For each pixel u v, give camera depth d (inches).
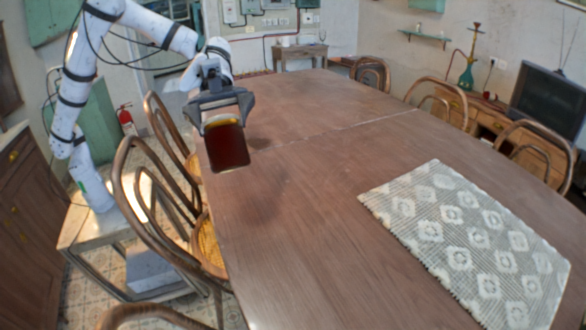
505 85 57.70
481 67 63.93
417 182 20.23
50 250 28.78
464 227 15.47
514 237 13.55
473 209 16.73
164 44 17.31
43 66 49.23
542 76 34.92
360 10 107.52
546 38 37.99
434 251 13.89
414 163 22.86
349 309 11.34
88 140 64.62
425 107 94.30
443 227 15.56
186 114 14.85
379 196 18.69
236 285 12.64
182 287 33.51
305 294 12.25
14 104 30.60
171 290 32.58
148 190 27.55
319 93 41.01
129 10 14.68
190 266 20.49
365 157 23.90
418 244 14.42
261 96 40.31
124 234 22.31
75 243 18.75
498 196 17.91
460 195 18.27
